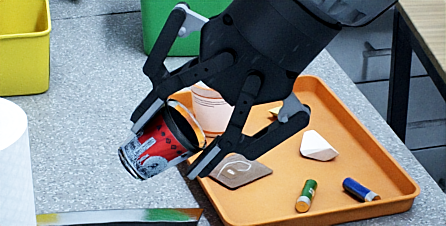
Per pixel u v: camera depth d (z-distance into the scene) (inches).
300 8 33.54
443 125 81.69
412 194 49.68
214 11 63.15
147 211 50.19
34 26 63.42
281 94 35.56
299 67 34.79
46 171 53.39
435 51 61.47
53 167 53.72
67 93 60.49
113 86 61.21
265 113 58.30
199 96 55.10
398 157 54.53
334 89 60.90
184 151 36.70
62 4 71.33
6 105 39.13
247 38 34.19
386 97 79.46
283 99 35.74
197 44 64.07
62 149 55.22
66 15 69.78
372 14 33.86
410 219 49.77
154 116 36.91
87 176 53.00
